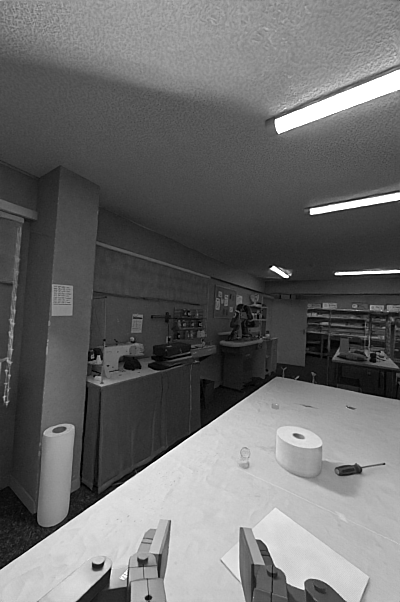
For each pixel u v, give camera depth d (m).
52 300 1.581
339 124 1.135
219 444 0.987
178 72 0.933
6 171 1.624
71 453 1.540
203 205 2.074
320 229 2.469
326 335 8.294
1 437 1.716
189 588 0.467
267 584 0.097
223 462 0.869
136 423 2.013
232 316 4.847
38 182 1.779
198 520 0.620
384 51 0.819
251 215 2.223
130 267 2.572
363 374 6.193
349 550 0.564
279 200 1.907
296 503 0.697
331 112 1.021
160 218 2.425
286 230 2.553
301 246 3.089
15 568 0.484
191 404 2.667
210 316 4.137
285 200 1.901
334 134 1.198
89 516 0.614
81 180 1.719
